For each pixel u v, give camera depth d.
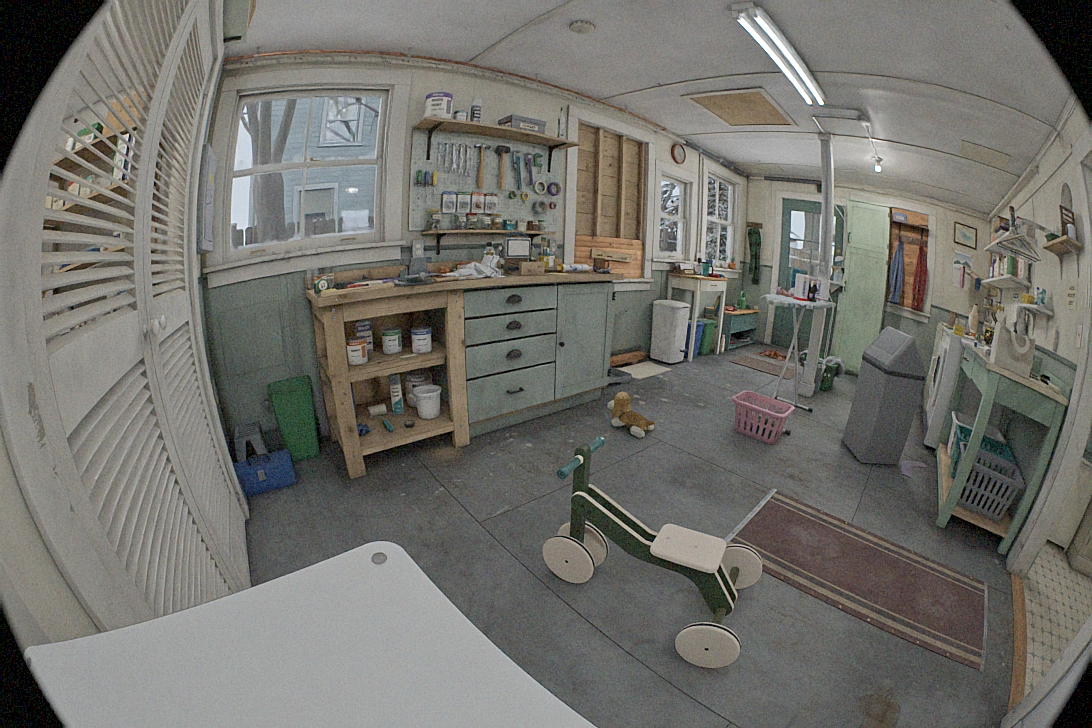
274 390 1.868
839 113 1.836
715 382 3.390
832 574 1.201
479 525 1.576
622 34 1.544
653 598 1.218
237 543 1.063
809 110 1.993
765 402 2.454
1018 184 0.972
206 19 0.377
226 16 0.503
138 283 0.486
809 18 0.908
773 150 3.262
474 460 2.068
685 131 3.281
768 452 2.189
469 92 2.088
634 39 1.588
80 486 0.198
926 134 1.435
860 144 2.240
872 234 3.221
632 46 1.681
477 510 1.670
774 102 2.045
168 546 0.458
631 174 3.313
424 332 2.018
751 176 4.493
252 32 0.858
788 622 1.034
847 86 1.405
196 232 1.092
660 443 2.306
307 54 1.314
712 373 3.638
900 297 3.414
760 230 4.724
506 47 1.751
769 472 1.975
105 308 0.329
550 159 2.623
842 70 1.250
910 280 3.249
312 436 1.917
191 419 0.902
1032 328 1.111
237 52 0.963
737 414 2.426
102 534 0.224
